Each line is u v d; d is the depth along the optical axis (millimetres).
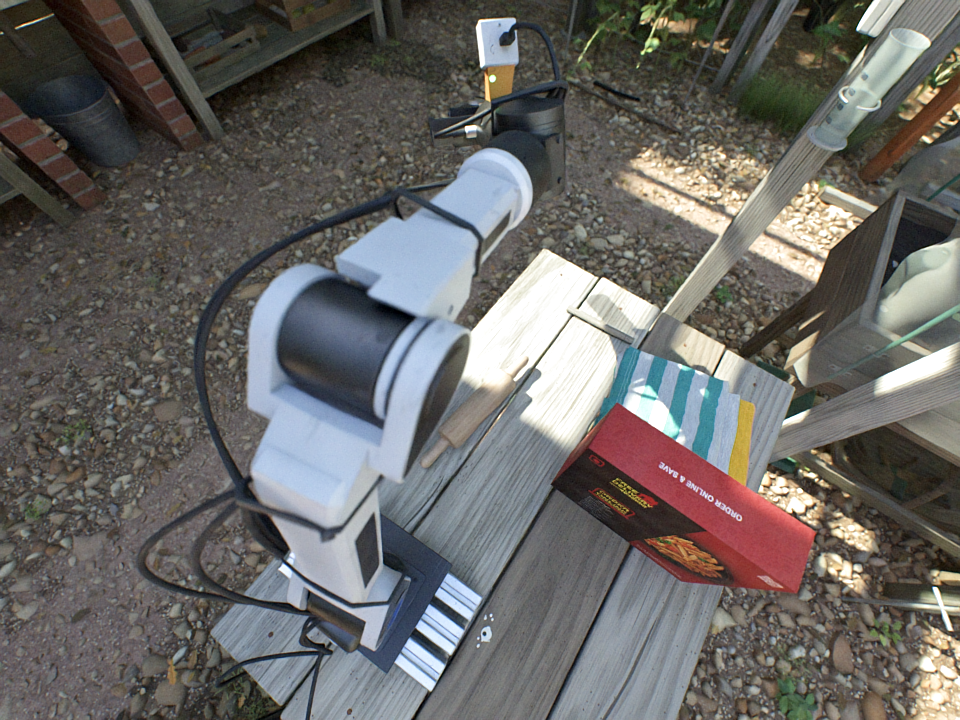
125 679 1027
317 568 268
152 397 1392
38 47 1740
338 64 2353
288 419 195
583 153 2115
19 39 1502
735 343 1614
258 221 1767
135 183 1829
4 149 1890
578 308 756
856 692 1125
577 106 2307
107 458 1291
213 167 1910
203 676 1040
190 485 1247
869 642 1180
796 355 963
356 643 387
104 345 1448
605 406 638
